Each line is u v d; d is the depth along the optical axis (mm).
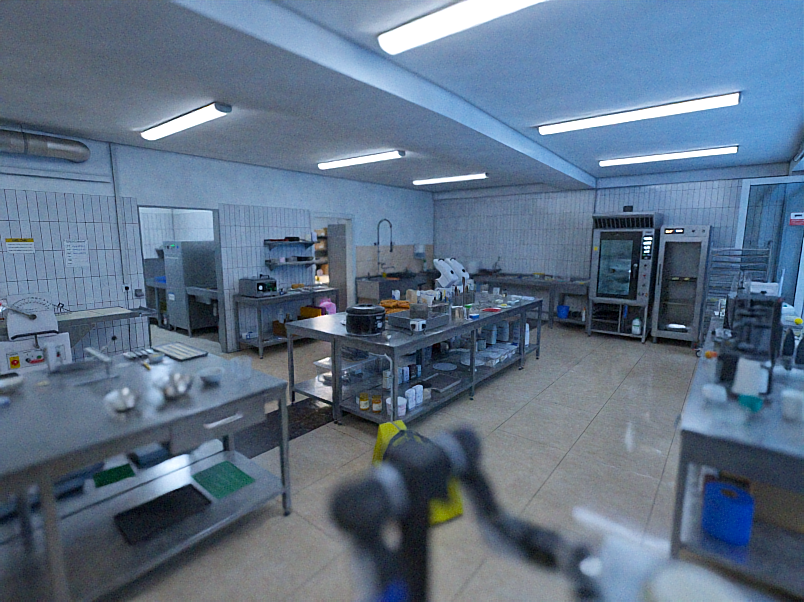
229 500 2336
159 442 2022
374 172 6802
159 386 2082
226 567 2114
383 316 3542
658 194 6930
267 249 6366
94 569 1854
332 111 2914
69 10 1625
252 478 2543
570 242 7842
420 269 9565
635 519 2476
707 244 5960
